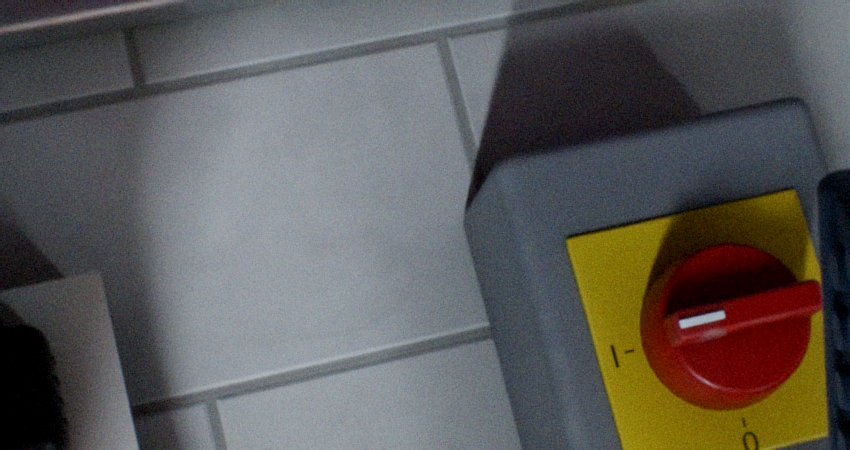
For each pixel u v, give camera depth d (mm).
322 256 569
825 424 511
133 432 513
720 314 481
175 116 574
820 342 517
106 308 521
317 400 558
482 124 588
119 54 576
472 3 599
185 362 555
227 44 582
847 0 619
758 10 613
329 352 562
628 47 603
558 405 507
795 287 488
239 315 561
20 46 567
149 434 548
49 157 565
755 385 490
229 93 578
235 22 585
